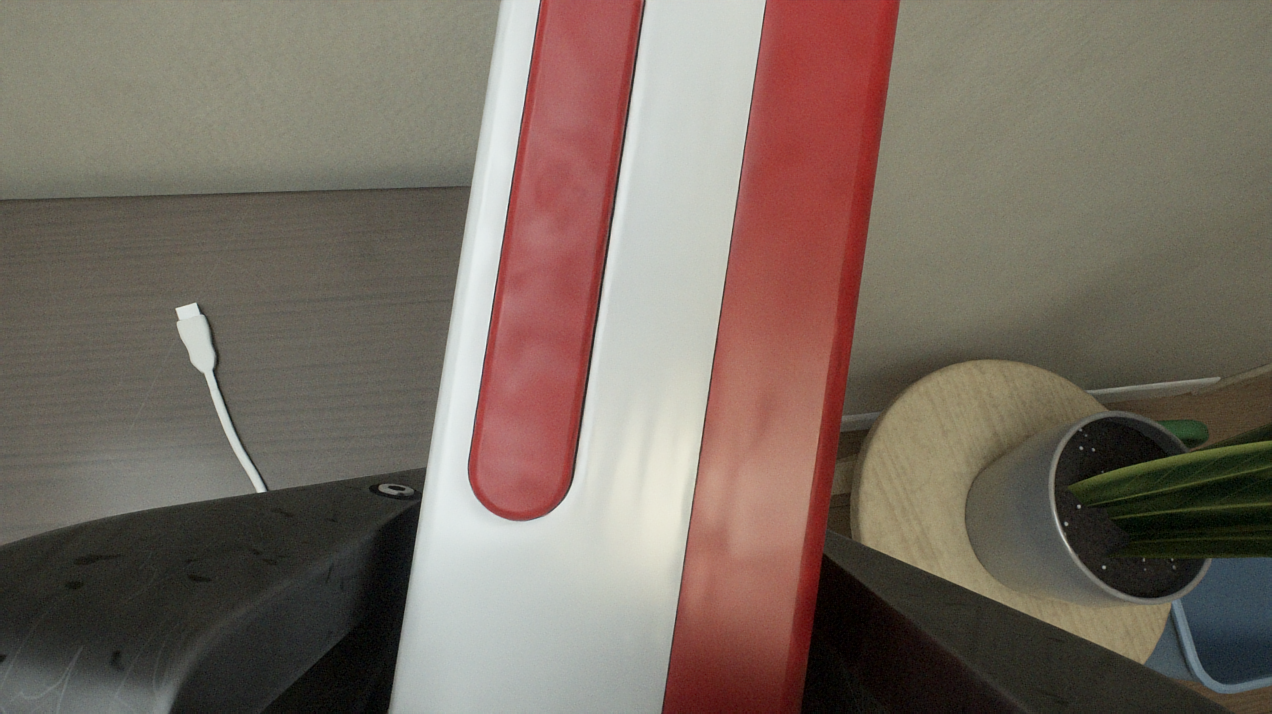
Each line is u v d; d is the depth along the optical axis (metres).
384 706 0.101
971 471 0.795
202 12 0.290
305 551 0.073
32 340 0.342
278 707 0.091
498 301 0.085
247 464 0.342
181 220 0.368
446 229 0.392
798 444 0.090
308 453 0.352
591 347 0.090
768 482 0.089
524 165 0.085
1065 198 0.559
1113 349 1.040
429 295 0.382
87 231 0.359
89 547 0.065
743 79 0.090
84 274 0.354
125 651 0.052
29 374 0.338
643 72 0.089
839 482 0.876
